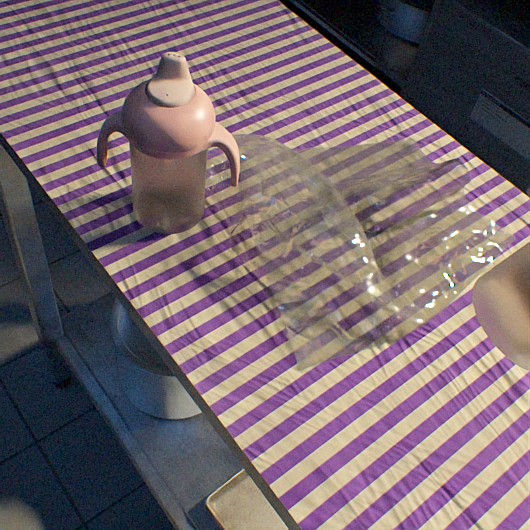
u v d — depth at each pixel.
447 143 0.718
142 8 0.812
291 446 0.481
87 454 1.346
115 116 0.534
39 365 1.457
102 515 1.277
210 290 0.560
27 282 1.111
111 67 0.733
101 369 1.248
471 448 0.497
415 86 1.889
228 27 0.809
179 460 1.157
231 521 1.082
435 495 0.471
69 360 1.254
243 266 0.580
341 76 0.773
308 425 0.493
